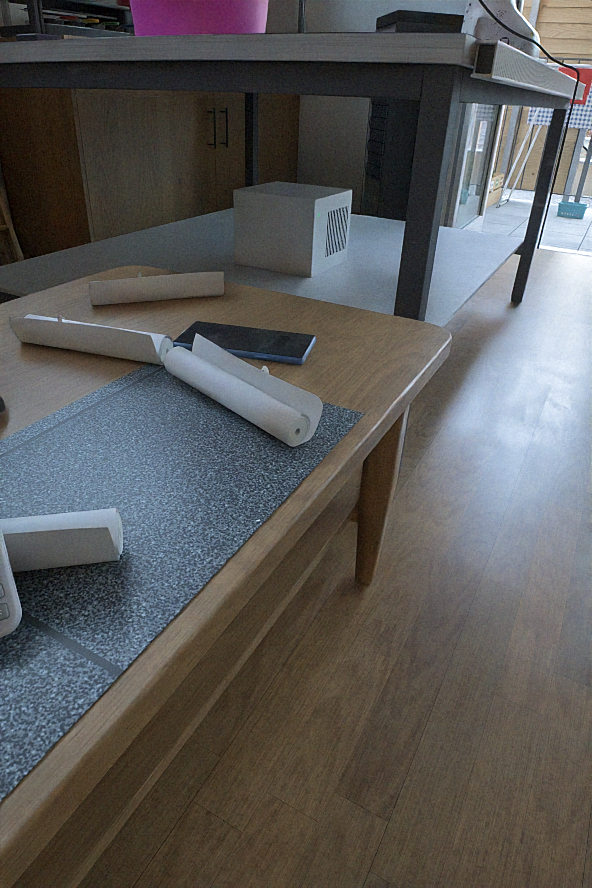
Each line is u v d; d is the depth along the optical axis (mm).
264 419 463
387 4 2709
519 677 769
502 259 1818
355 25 2820
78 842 439
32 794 229
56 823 235
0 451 442
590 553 987
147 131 2146
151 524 375
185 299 775
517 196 4749
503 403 1463
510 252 1908
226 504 396
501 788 641
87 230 2051
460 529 1031
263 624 634
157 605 317
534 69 987
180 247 1796
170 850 576
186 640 299
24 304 739
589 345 1841
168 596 323
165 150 2260
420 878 561
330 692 742
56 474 419
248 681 751
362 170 3146
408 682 758
